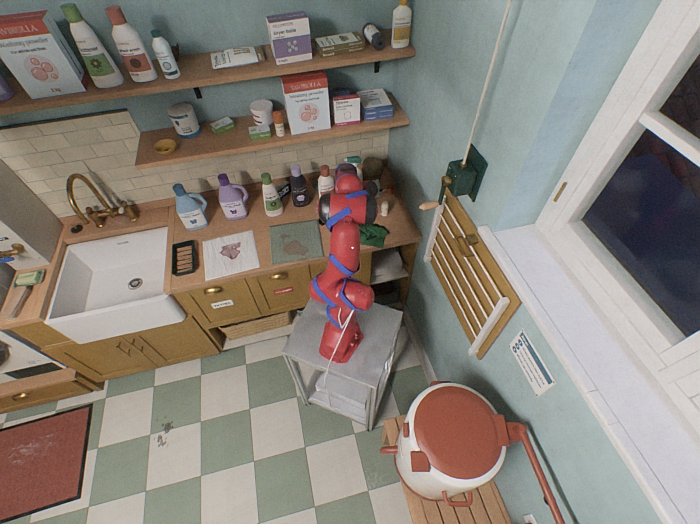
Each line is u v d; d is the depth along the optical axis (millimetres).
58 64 1278
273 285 1946
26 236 1730
